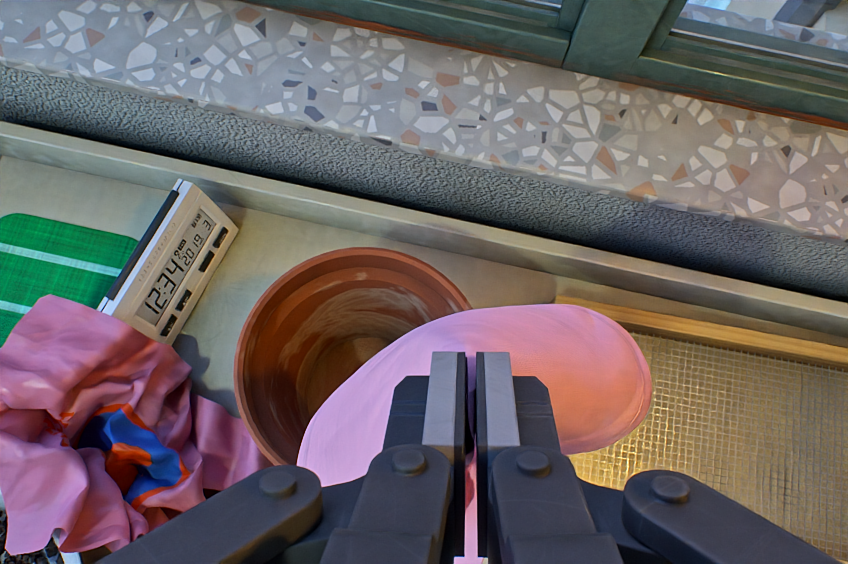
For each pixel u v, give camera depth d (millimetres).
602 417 248
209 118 584
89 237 661
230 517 98
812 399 648
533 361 182
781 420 641
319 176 645
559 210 608
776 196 482
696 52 471
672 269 625
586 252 626
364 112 487
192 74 490
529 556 83
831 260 589
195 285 636
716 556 89
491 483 109
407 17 485
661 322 631
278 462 468
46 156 659
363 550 85
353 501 109
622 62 482
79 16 499
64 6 501
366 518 98
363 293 562
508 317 220
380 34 506
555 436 124
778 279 646
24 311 638
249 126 583
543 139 487
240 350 489
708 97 496
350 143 574
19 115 658
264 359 520
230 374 631
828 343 664
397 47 503
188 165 633
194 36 499
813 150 494
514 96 496
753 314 658
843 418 644
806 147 494
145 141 654
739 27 521
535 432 126
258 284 656
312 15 505
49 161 670
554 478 105
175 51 495
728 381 649
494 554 110
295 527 99
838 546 611
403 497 102
